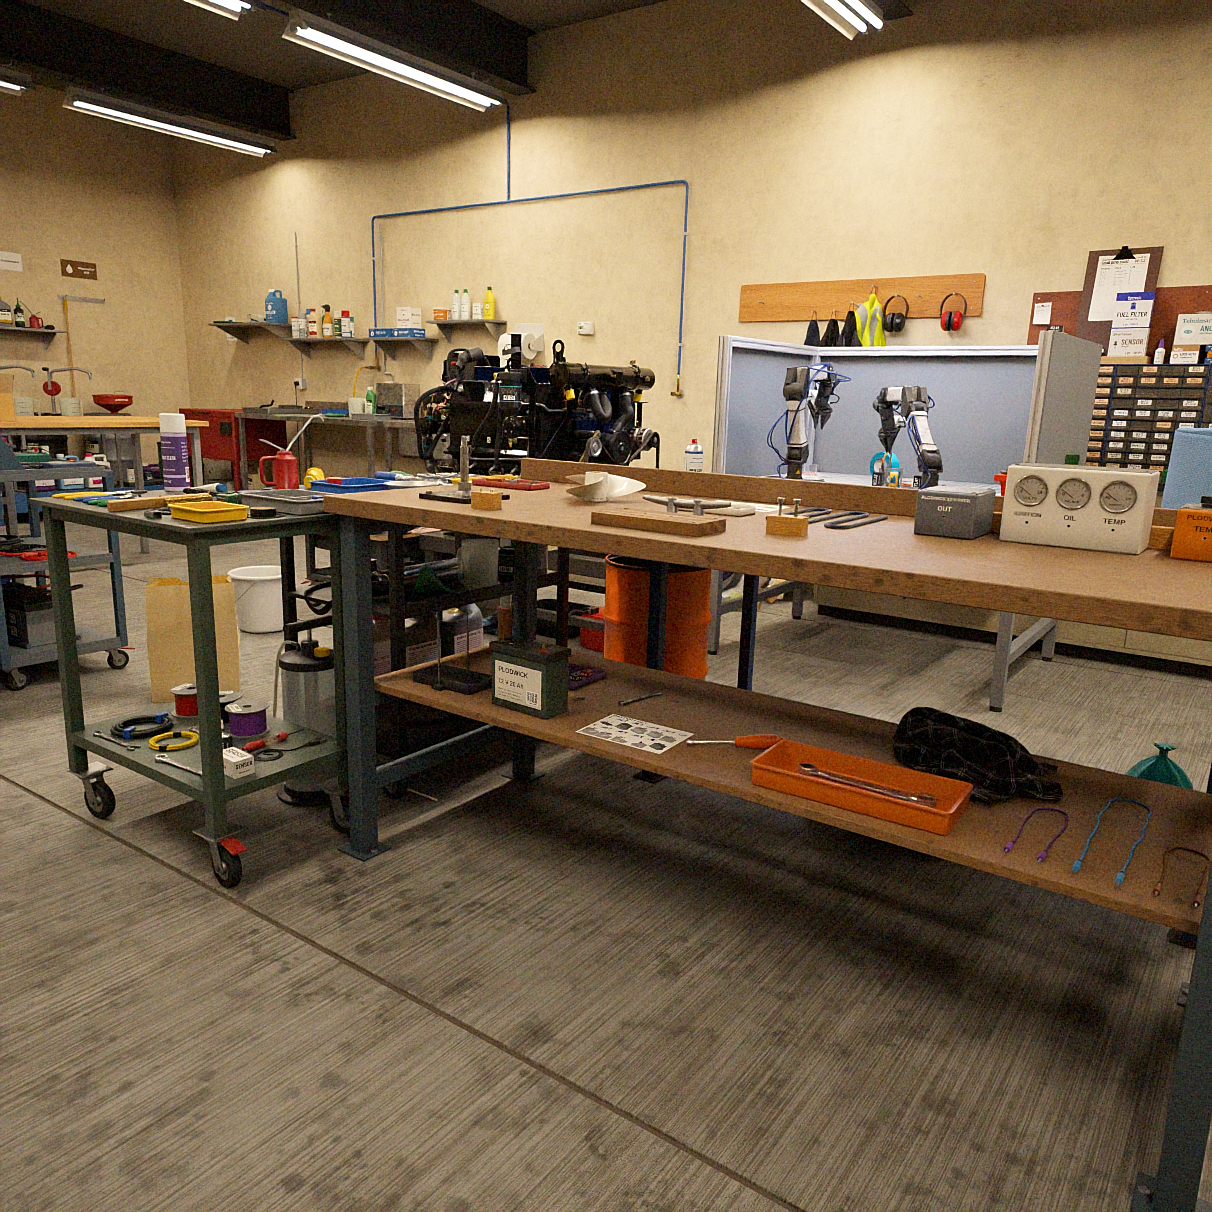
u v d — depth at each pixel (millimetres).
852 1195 1439
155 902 2180
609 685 2392
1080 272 4713
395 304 7467
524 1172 1461
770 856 2471
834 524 1969
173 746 2427
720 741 1989
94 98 6591
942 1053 1753
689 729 2095
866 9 4587
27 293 8018
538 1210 1396
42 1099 1588
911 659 4382
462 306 6907
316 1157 1480
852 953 2054
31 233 7978
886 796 1661
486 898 2229
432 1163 1473
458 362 4583
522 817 2653
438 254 7121
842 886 2332
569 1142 1520
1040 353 3370
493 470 4476
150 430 5675
